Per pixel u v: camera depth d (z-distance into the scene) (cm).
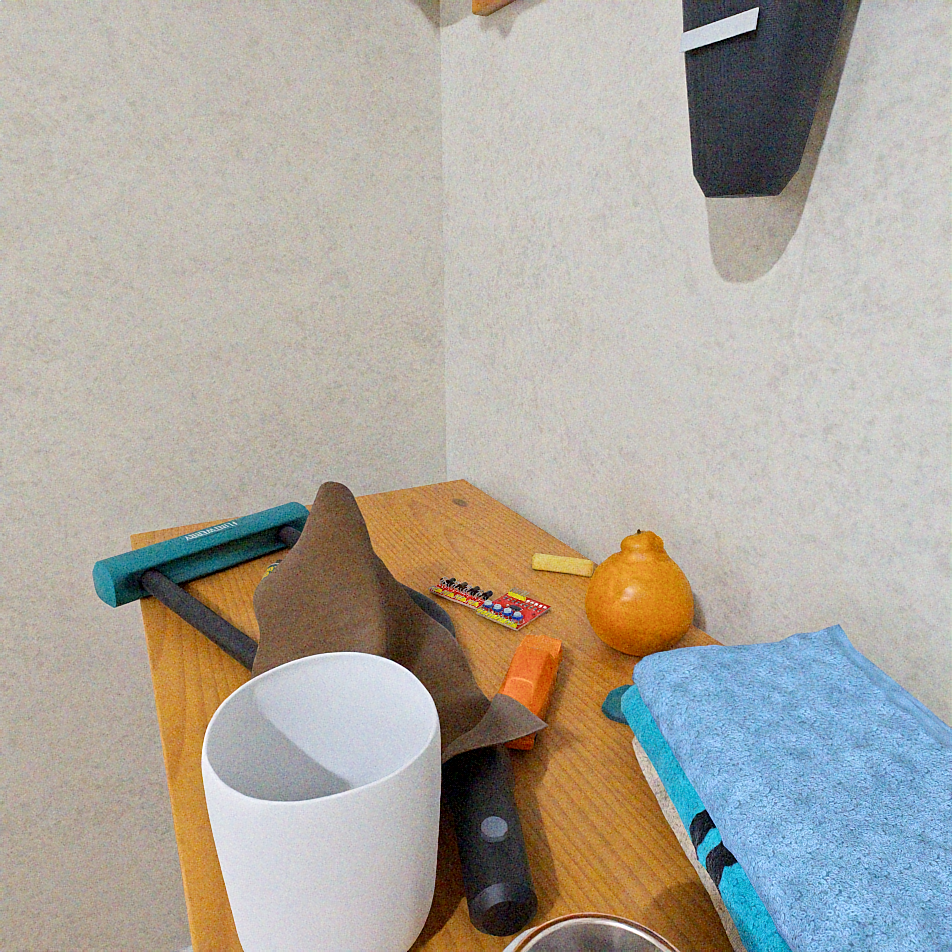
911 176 34.9
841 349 39.6
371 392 82.7
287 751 29.7
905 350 36.5
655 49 48.6
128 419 71.4
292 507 63.4
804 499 43.3
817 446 41.9
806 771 28.2
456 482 80.2
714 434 49.0
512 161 66.4
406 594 49.8
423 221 79.9
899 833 25.3
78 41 61.1
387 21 72.3
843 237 38.5
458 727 39.8
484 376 77.7
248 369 75.5
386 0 71.7
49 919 82.4
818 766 28.5
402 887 24.7
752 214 43.6
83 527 72.2
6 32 58.8
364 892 23.6
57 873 81.3
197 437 75.0
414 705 28.3
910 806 26.5
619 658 46.6
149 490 74.2
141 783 83.0
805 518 43.4
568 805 34.5
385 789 22.8
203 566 56.7
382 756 30.5
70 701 76.5
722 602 50.7
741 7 33.6
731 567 49.4
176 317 70.8
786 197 41.3
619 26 51.3
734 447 47.6
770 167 35.7
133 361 70.1
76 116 62.5
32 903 80.9
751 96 34.5
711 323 47.8
